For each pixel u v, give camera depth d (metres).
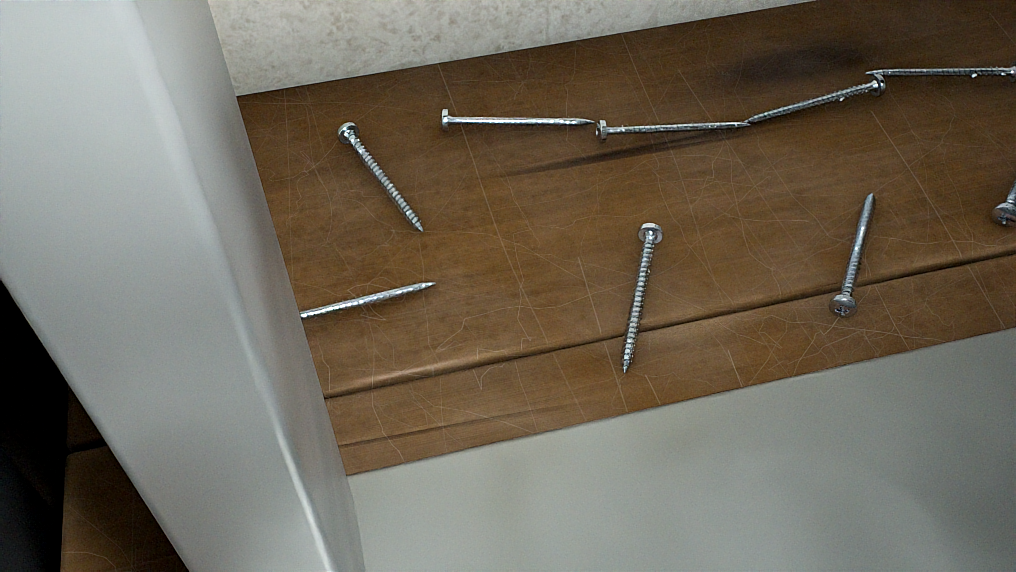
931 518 0.279
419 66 0.429
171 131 0.098
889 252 0.358
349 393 0.327
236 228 0.129
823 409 0.302
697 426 0.299
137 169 0.100
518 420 0.315
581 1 0.430
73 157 0.097
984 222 0.366
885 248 0.359
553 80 0.421
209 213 0.109
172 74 0.101
